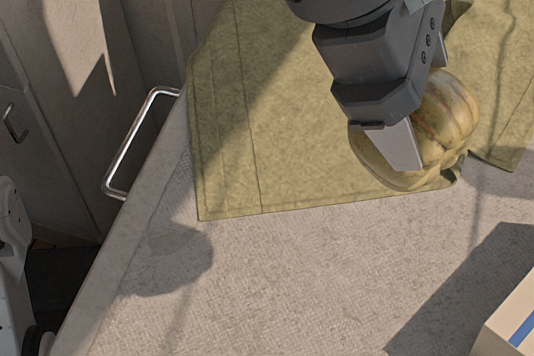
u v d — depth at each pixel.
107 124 1.713
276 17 1.025
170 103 1.891
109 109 1.703
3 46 1.265
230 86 0.966
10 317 1.393
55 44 1.416
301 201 0.870
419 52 0.492
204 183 0.891
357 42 0.463
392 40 0.463
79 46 1.503
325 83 0.960
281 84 0.963
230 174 0.895
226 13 1.034
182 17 1.608
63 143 1.541
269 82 0.966
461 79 0.940
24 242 1.354
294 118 0.933
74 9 1.449
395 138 0.519
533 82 0.944
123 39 1.681
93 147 1.675
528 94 0.934
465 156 0.885
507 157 0.887
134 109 1.833
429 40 0.506
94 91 1.612
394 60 0.471
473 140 0.894
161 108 1.923
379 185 0.876
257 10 1.034
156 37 1.693
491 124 0.910
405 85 0.477
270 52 0.993
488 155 0.889
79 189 1.672
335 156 0.901
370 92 0.486
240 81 0.969
